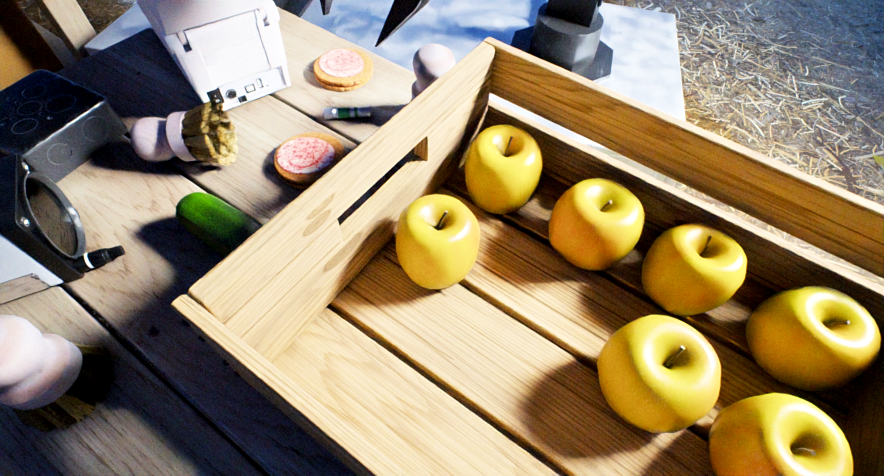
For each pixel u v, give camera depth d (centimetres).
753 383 36.7
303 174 47.0
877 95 179.3
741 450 28.9
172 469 32.3
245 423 34.3
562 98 40.9
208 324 25.0
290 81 57.3
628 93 85.9
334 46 61.9
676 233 36.9
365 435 33.1
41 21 180.7
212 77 49.8
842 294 34.1
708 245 36.9
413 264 36.3
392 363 36.2
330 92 56.4
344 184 31.6
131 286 40.2
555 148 45.3
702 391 29.3
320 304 37.4
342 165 32.0
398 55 89.2
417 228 35.2
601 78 86.8
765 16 209.7
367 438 33.0
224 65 49.7
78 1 189.9
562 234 39.1
